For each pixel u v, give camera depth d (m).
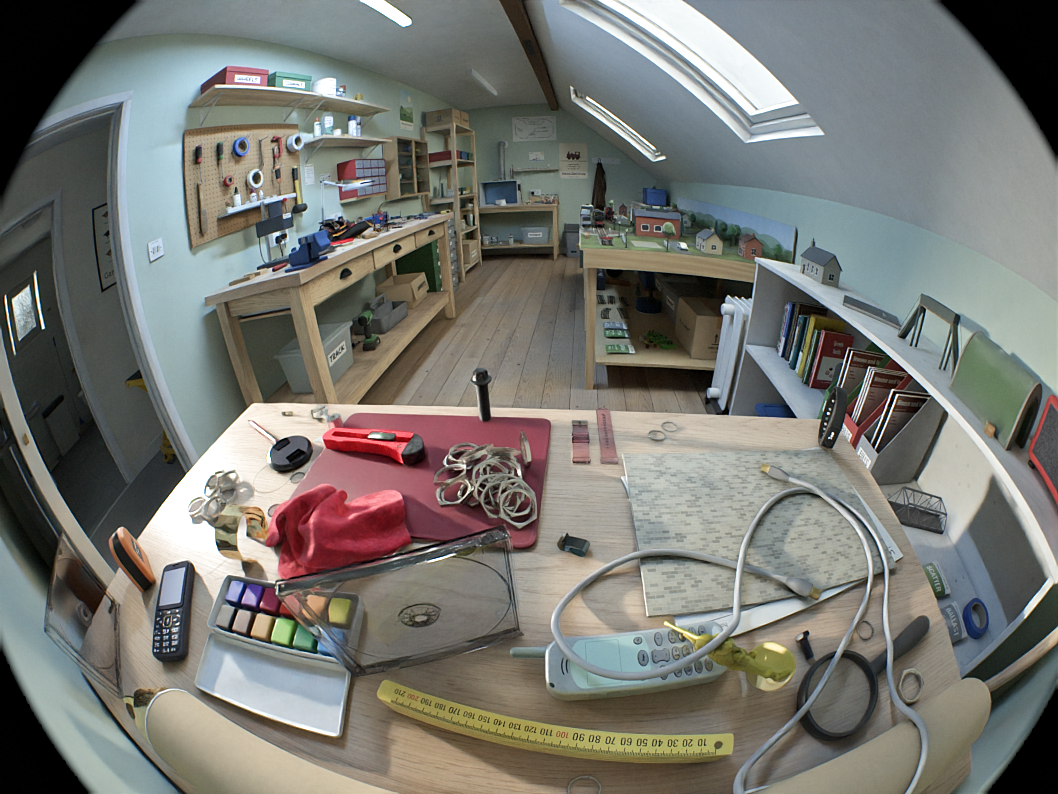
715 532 0.351
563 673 0.235
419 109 3.178
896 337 0.701
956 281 0.559
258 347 1.757
